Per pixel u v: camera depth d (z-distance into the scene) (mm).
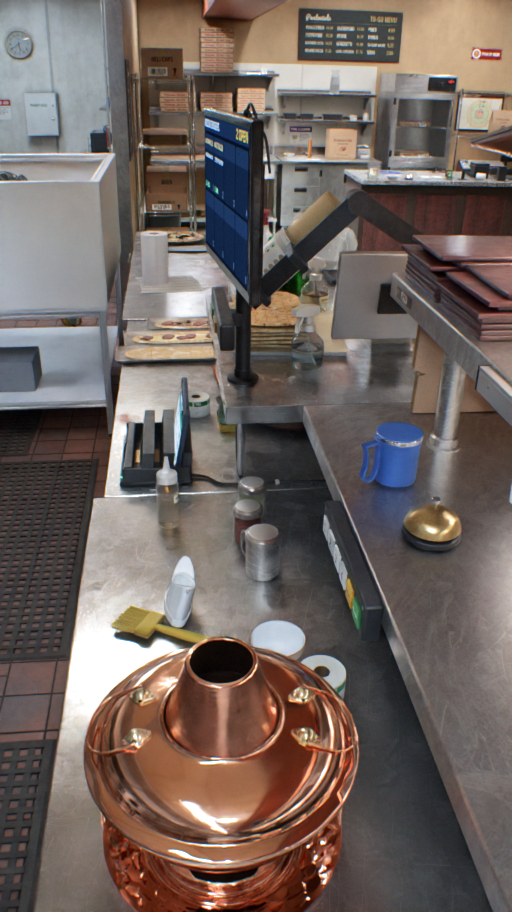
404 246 1425
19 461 3848
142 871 949
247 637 1358
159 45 8476
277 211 9094
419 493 1383
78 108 8691
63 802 1040
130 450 1889
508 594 1120
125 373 2498
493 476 1447
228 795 802
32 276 3644
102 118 8774
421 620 1064
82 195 3493
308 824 808
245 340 1801
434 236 1428
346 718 945
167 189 6824
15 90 8518
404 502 1353
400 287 1450
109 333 4992
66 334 4960
